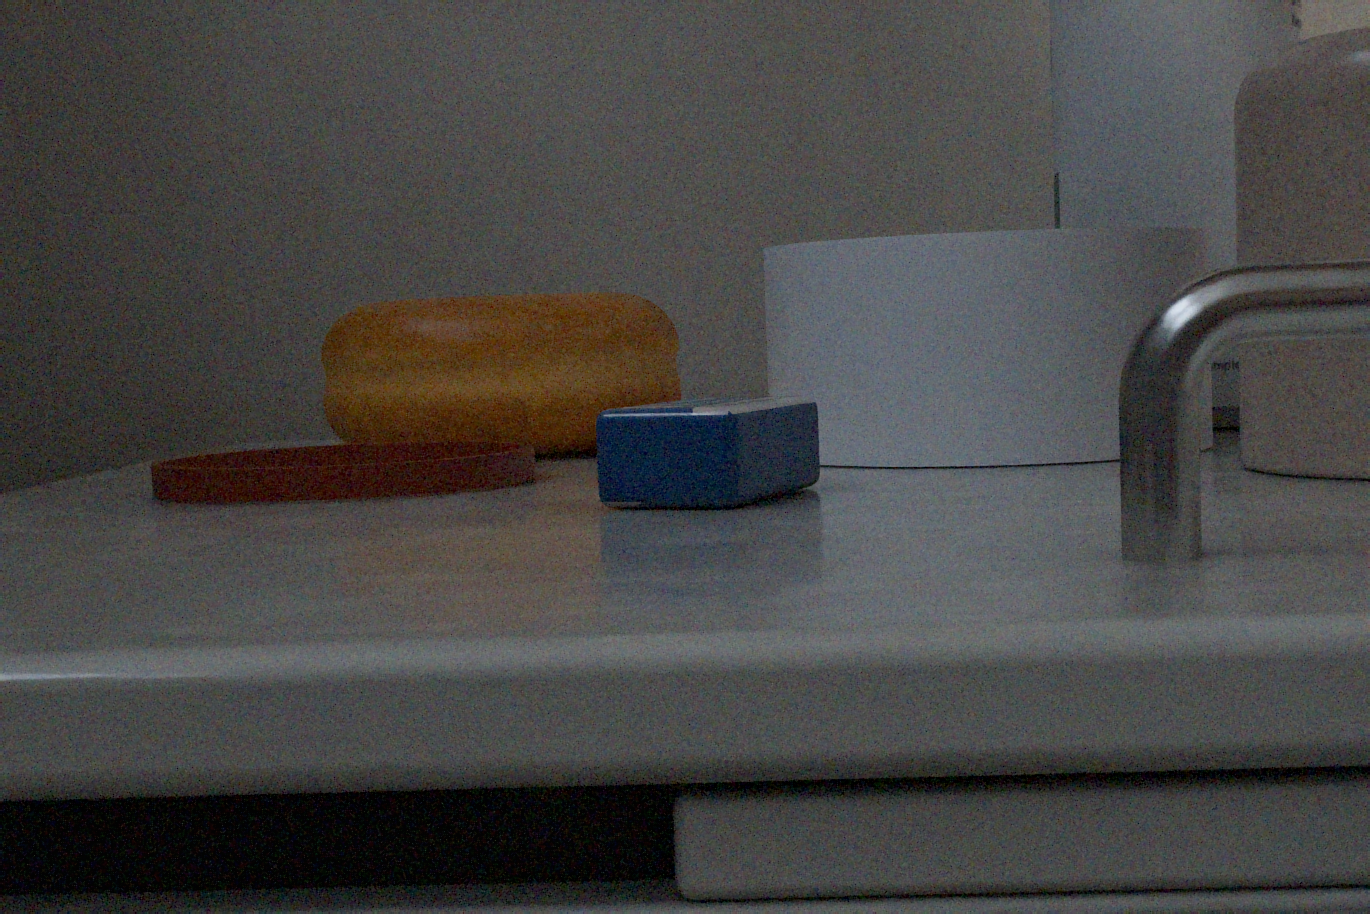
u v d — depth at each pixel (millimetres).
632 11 667
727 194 670
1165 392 248
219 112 676
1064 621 205
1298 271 248
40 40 677
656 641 205
